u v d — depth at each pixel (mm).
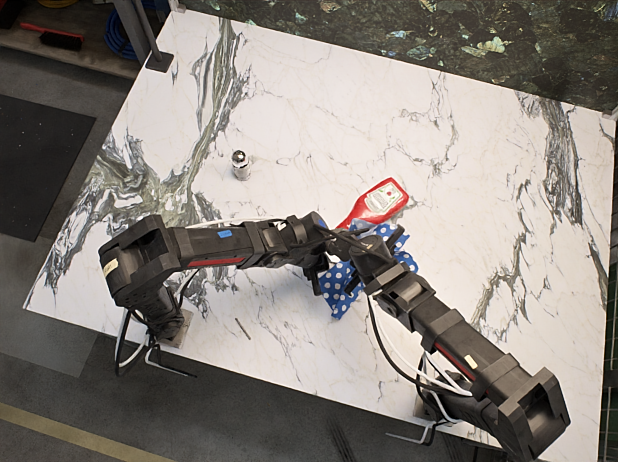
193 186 1166
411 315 728
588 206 1189
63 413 1663
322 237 874
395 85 1296
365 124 1248
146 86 1264
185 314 1039
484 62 1247
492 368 628
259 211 1150
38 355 1729
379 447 1666
